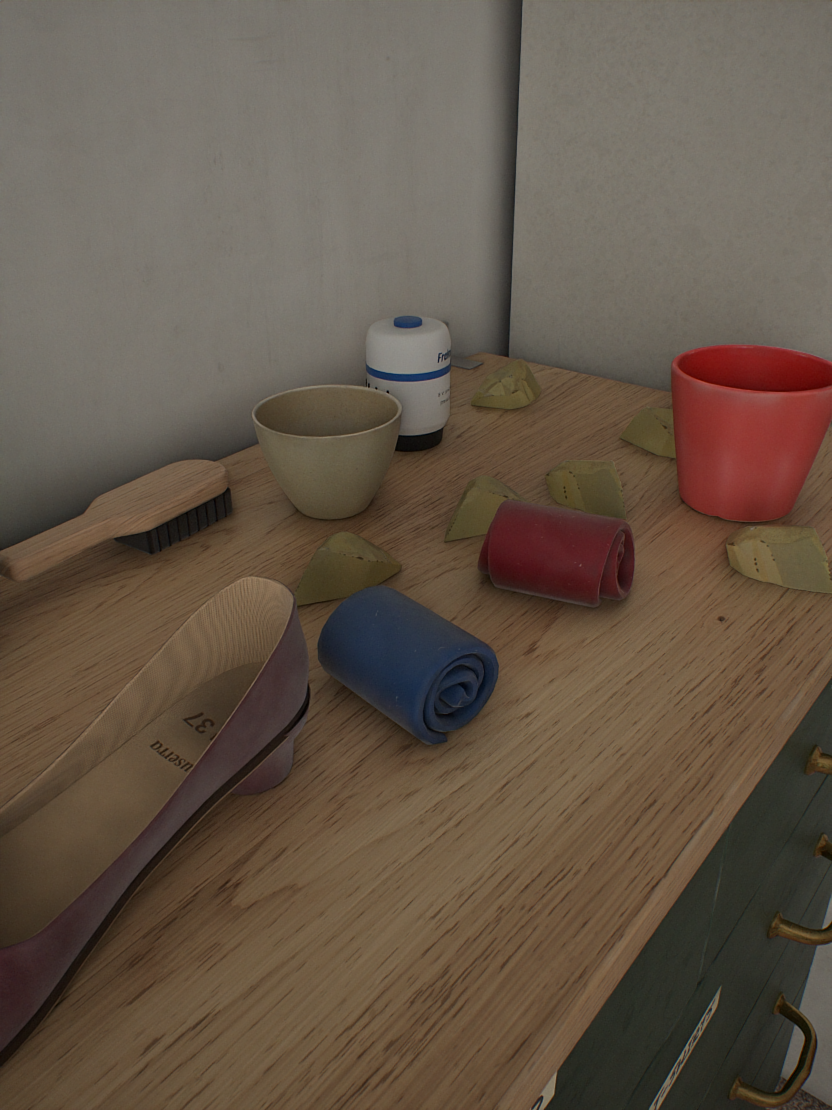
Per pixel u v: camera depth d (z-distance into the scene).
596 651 0.518
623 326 0.946
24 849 0.376
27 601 0.570
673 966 0.486
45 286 0.617
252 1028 0.325
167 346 0.706
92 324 0.652
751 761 0.440
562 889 0.376
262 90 0.705
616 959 0.351
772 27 0.765
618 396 0.870
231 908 0.369
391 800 0.420
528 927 0.360
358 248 0.834
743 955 0.647
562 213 0.941
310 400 0.688
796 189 0.800
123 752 0.402
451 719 0.455
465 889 0.376
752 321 0.865
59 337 0.635
